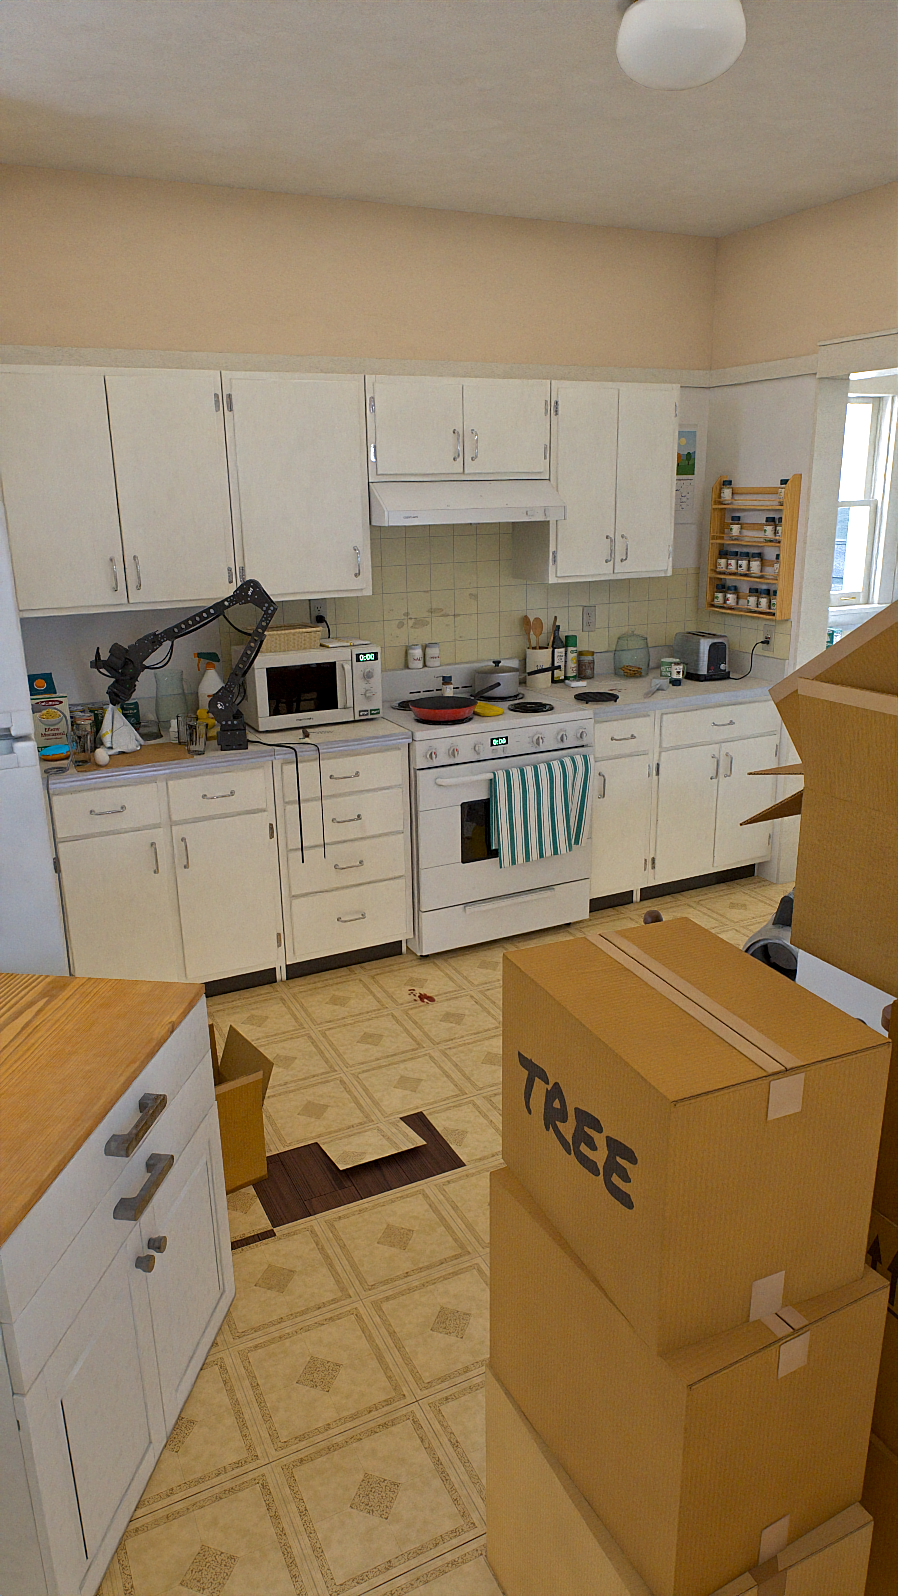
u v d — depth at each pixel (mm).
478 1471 1935
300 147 3182
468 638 4430
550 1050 1366
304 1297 2359
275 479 3590
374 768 3719
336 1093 3150
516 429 3938
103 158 3252
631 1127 1195
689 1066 1176
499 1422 1631
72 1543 1656
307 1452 1979
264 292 3721
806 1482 1342
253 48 2460
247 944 3678
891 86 2774
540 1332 1471
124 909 3448
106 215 3444
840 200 3877
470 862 3932
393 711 4063
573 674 4601
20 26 2322
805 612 4361
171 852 3481
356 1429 2026
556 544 4147
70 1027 1972
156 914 3501
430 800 3788
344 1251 2498
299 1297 2359
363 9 2270
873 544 5364
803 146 3261
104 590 3438
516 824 3923
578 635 4669
